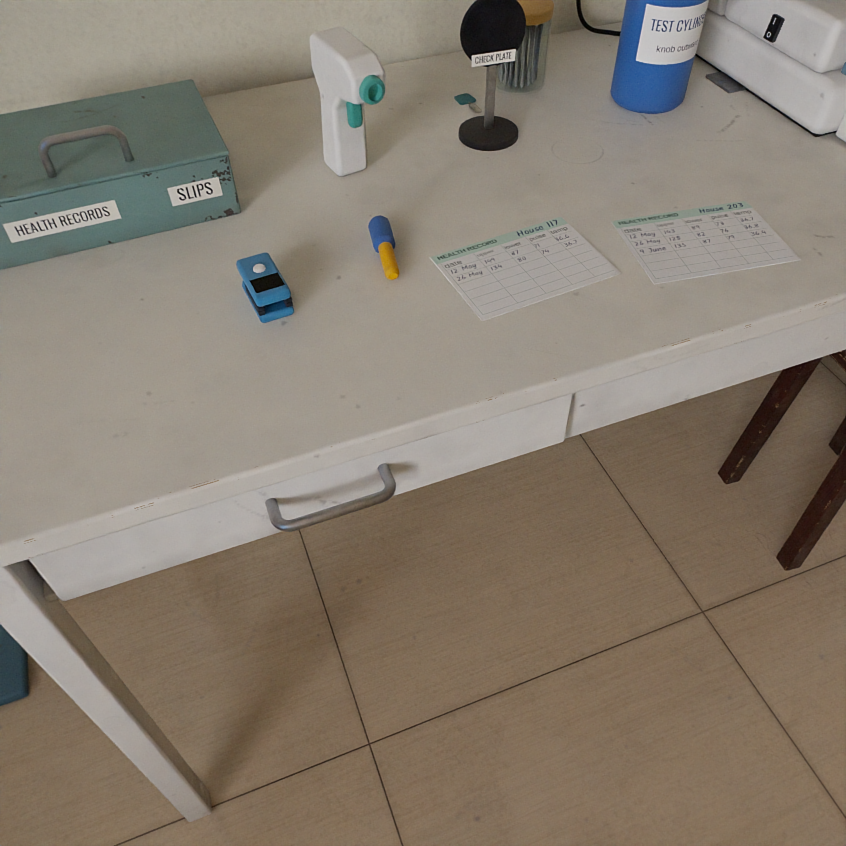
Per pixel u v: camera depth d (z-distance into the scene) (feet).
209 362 2.092
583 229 2.487
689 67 2.903
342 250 2.426
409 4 3.234
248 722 3.853
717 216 2.519
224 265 2.381
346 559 4.476
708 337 2.146
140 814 3.577
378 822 3.541
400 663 4.049
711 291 2.269
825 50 2.680
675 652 4.073
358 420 1.943
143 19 2.911
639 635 4.139
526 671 4.012
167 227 2.495
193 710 3.897
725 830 3.504
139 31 2.934
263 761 3.727
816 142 2.834
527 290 2.276
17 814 3.585
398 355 2.101
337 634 4.163
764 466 4.899
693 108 3.022
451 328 2.173
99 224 2.397
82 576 2.017
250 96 3.135
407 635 4.154
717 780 3.646
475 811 3.567
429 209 2.575
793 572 4.386
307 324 2.192
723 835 3.490
